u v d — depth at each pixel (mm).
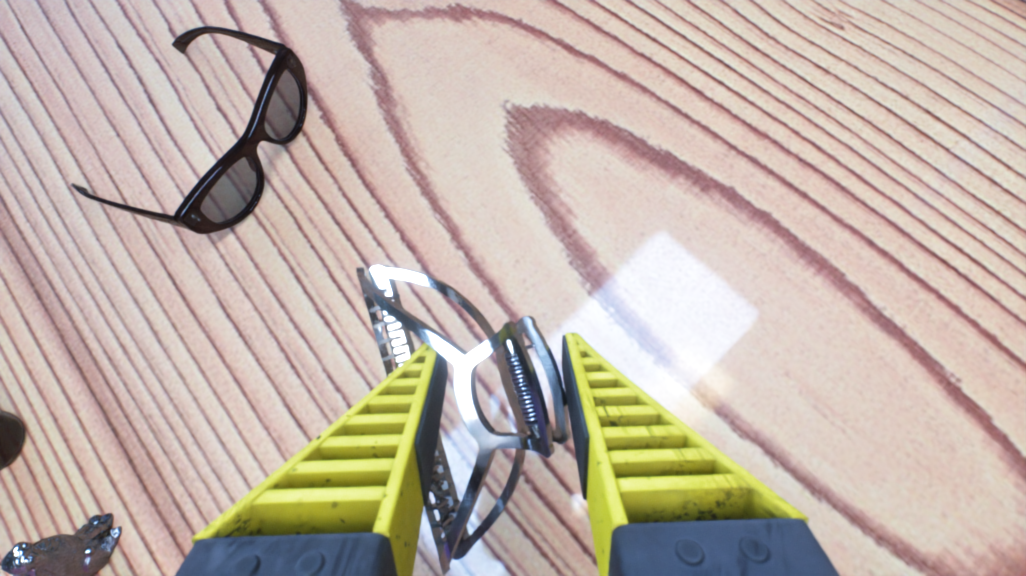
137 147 374
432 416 130
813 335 304
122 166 370
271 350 319
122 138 378
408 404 124
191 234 349
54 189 367
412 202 347
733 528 86
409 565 102
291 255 339
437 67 383
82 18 419
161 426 308
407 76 382
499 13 397
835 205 330
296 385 311
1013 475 274
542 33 388
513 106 368
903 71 360
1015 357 294
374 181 354
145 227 352
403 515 98
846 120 350
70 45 410
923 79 357
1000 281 308
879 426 286
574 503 282
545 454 139
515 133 361
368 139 366
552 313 317
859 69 362
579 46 382
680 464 103
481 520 281
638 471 103
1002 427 282
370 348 316
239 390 312
